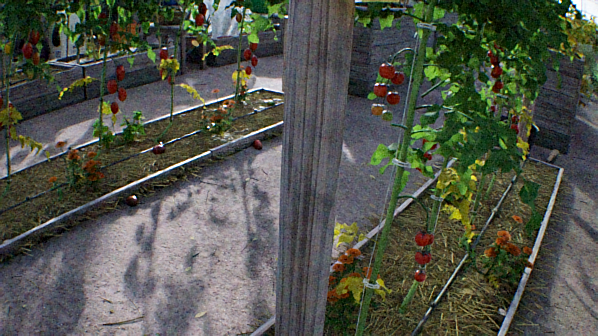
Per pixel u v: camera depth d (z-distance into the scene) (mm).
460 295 1515
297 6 527
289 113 596
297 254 681
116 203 2021
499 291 1569
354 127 3110
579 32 2634
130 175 2176
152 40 6155
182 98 3536
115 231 1844
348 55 563
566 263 1817
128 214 1967
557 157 2973
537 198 2216
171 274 1628
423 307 1445
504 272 1584
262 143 2756
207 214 2004
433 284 1561
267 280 1634
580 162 2945
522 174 2450
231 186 2248
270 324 1336
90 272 1602
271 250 1795
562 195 2281
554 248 1918
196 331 1393
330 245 696
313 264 689
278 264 723
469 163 687
